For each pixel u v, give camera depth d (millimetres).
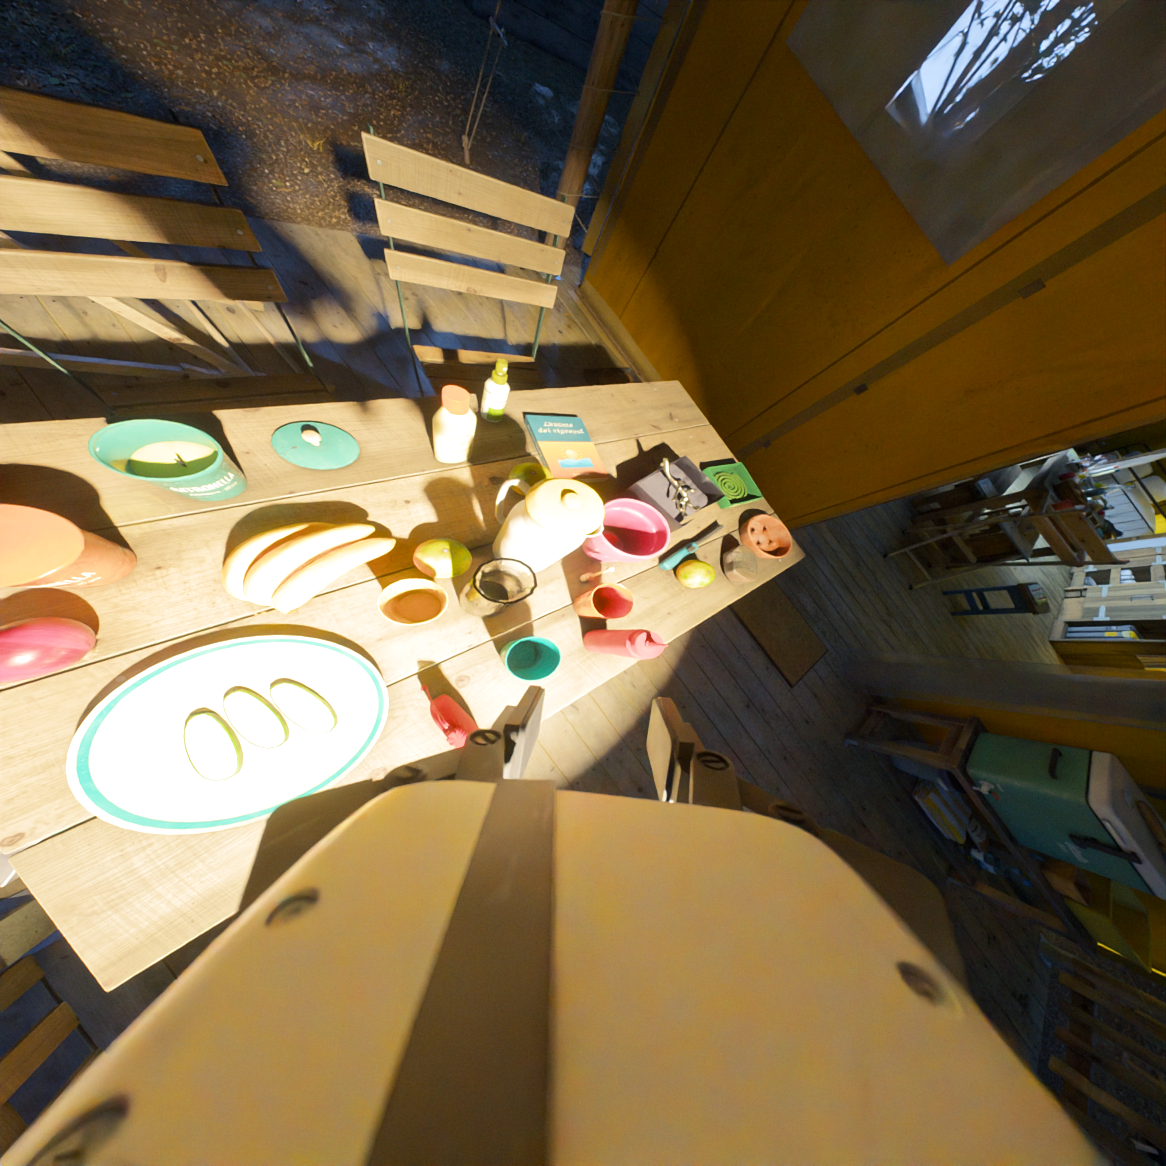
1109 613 3486
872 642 2165
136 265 514
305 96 1587
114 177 1144
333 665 407
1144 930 1402
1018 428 1068
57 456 371
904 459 1317
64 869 296
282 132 1475
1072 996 1765
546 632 541
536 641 487
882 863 72
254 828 349
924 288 1057
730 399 1691
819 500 1641
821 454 1522
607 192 1563
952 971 52
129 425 344
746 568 708
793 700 1724
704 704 1494
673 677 1469
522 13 2526
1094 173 784
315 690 399
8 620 324
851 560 2356
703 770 92
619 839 57
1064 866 1401
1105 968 2152
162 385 663
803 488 1666
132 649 353
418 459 539
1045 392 994
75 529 301
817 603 2050
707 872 52
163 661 358
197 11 1481
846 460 1464
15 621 326
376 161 587
